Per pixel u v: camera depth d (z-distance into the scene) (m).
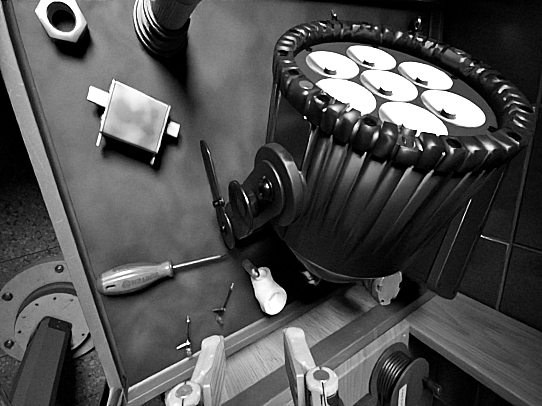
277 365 0.410
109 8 0.234
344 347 0.415
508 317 0.460
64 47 0.224
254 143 0.333
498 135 0.131
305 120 0.145
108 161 0.258
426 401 0.623
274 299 0.368
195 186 0.307
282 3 0.312
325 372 0.123
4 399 0.139
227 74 0.298
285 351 0.159
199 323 0.349
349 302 0.520
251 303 0.385
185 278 0.325
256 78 0.316
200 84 0.286
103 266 0.276
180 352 0.344
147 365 0.324
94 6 0.228
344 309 0.504
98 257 0.272
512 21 0.381
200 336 0.354
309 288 0.439
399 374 0.412
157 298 0.313
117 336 0.298
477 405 0.551
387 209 0.150
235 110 0.312
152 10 0.207
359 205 0.154
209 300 0.349
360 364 0.413
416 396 0.438
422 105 0.169
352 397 0.422
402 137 0.126
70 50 0.227
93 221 0.263
